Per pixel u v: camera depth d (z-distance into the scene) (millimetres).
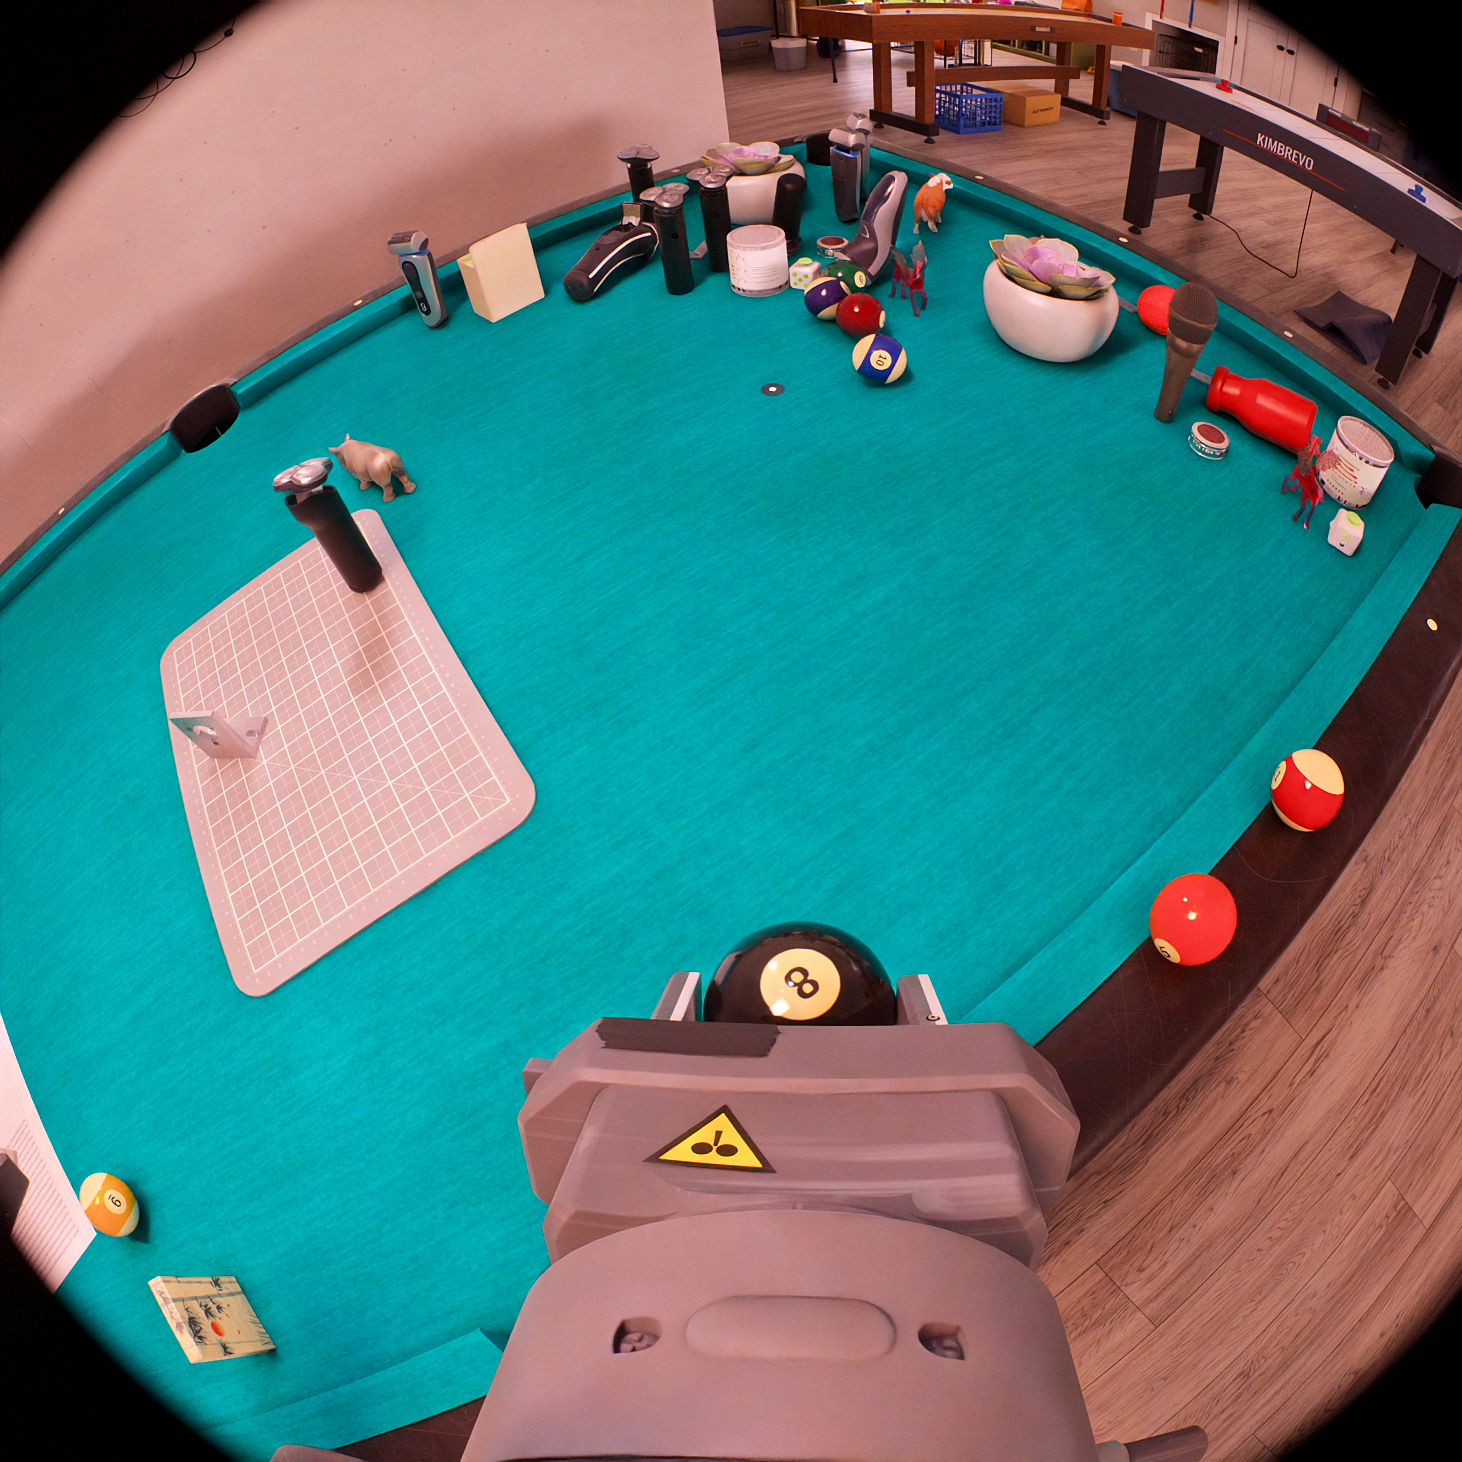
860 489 720
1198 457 727
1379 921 1156
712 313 908
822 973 213
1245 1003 1130
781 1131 136
